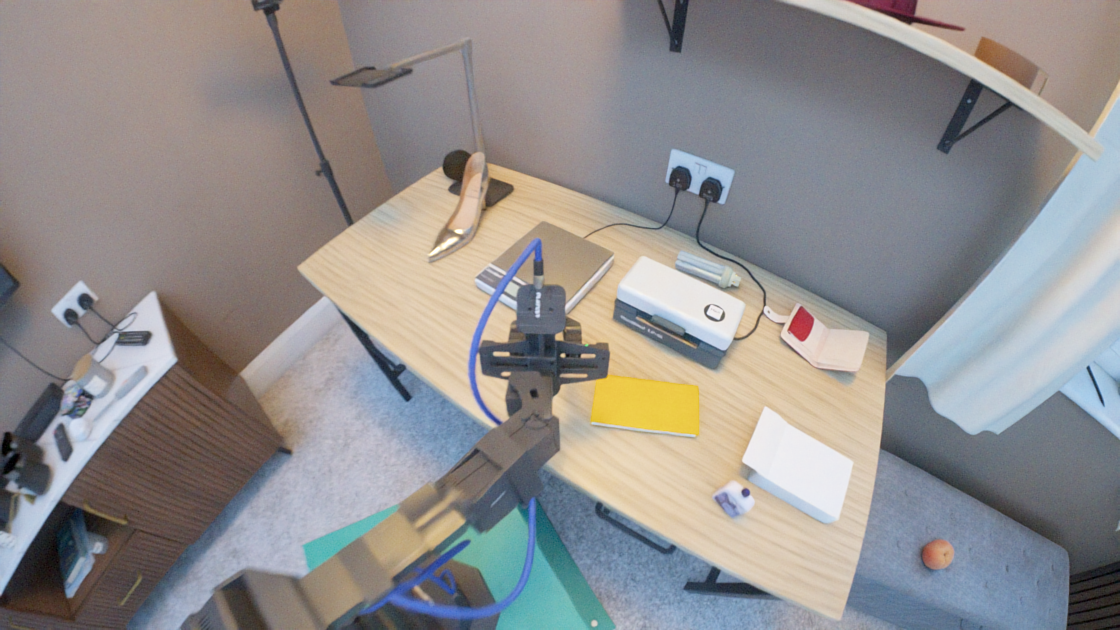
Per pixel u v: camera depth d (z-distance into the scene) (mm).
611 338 662
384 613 344
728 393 590
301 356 1483
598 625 890
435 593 444
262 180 1030
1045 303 336
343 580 195
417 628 368
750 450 481
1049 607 370
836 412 557
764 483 473
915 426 775
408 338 658
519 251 760
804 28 434
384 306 707
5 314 340
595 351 412
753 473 484
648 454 528
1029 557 492
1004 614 420
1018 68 196
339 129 1205
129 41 438
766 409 521
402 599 198
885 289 636
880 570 599
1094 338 264
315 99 1057
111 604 470
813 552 416
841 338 627
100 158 512
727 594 680
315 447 1224
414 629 367
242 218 1022
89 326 617
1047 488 523
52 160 381
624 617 912
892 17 254
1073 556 491
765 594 522
